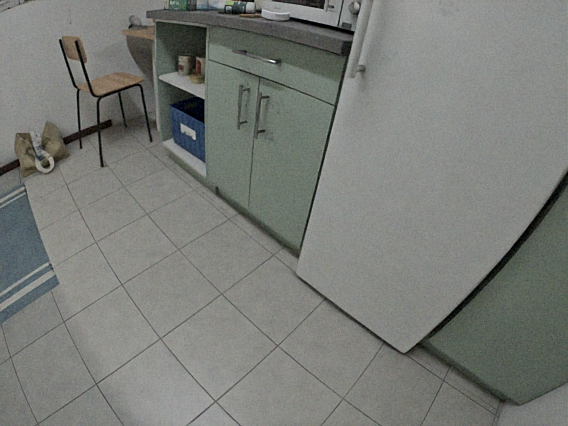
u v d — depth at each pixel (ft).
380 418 2.598
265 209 3.911
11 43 3.284
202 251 4.033
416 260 2.442
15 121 4.256
